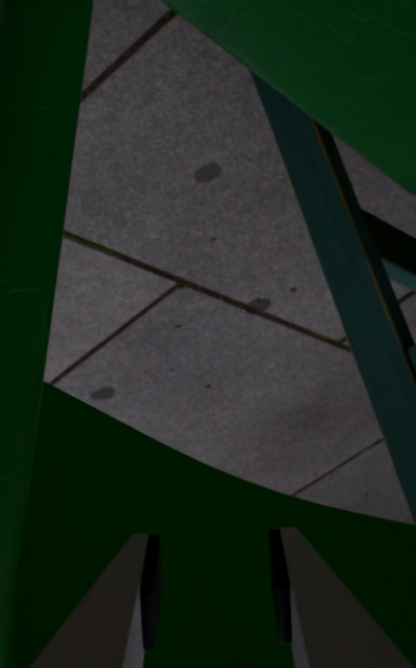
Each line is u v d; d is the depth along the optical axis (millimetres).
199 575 384
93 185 1267
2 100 277
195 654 358
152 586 204
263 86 897
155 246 1379
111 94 1165
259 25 495
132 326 1500
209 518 410
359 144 573
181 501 398
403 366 755
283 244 1437
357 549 483
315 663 161
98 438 369
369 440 1933
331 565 463
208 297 1489
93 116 1183
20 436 257
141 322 1498
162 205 1322
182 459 414
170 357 1581
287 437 1853
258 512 442
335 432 1880
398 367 758
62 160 278
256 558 424
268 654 398
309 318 1588
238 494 436
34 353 264
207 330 1550
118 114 1190
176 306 1488
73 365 1544
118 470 371
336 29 508
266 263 1461
